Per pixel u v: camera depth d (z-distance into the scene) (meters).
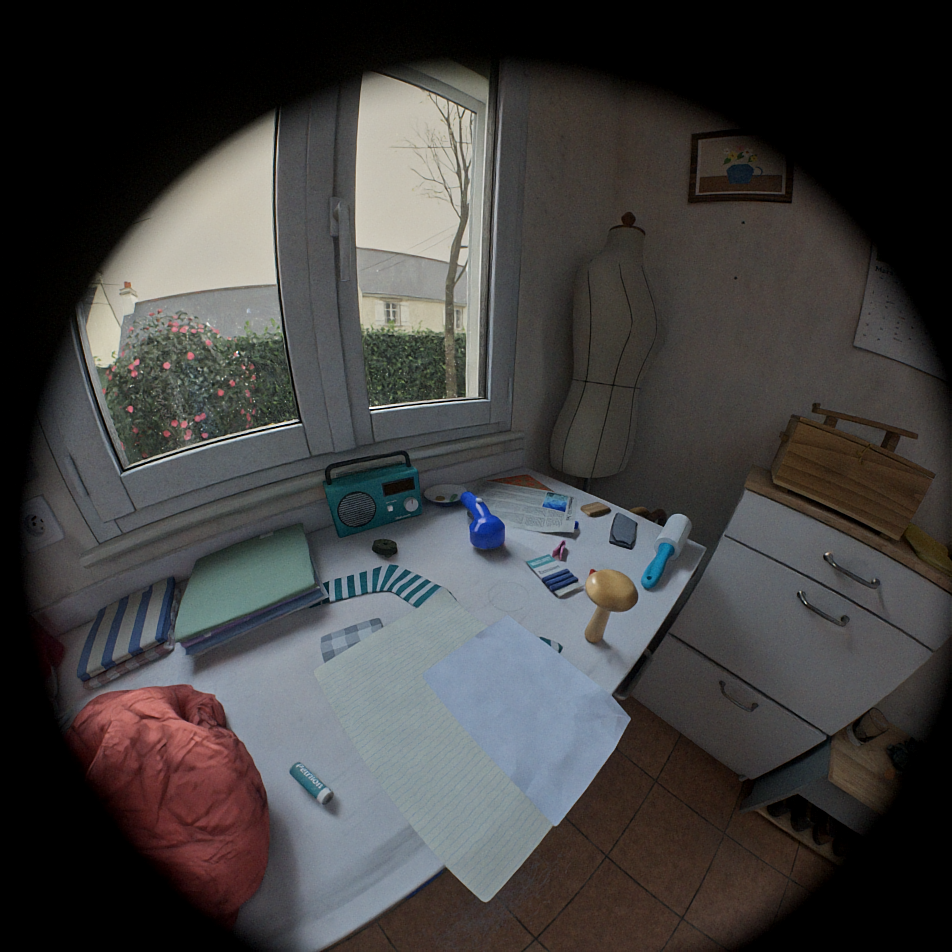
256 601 0.323
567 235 0.619
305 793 0.190
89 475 0.227
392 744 0.239
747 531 0.583
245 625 0.314
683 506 0.927
